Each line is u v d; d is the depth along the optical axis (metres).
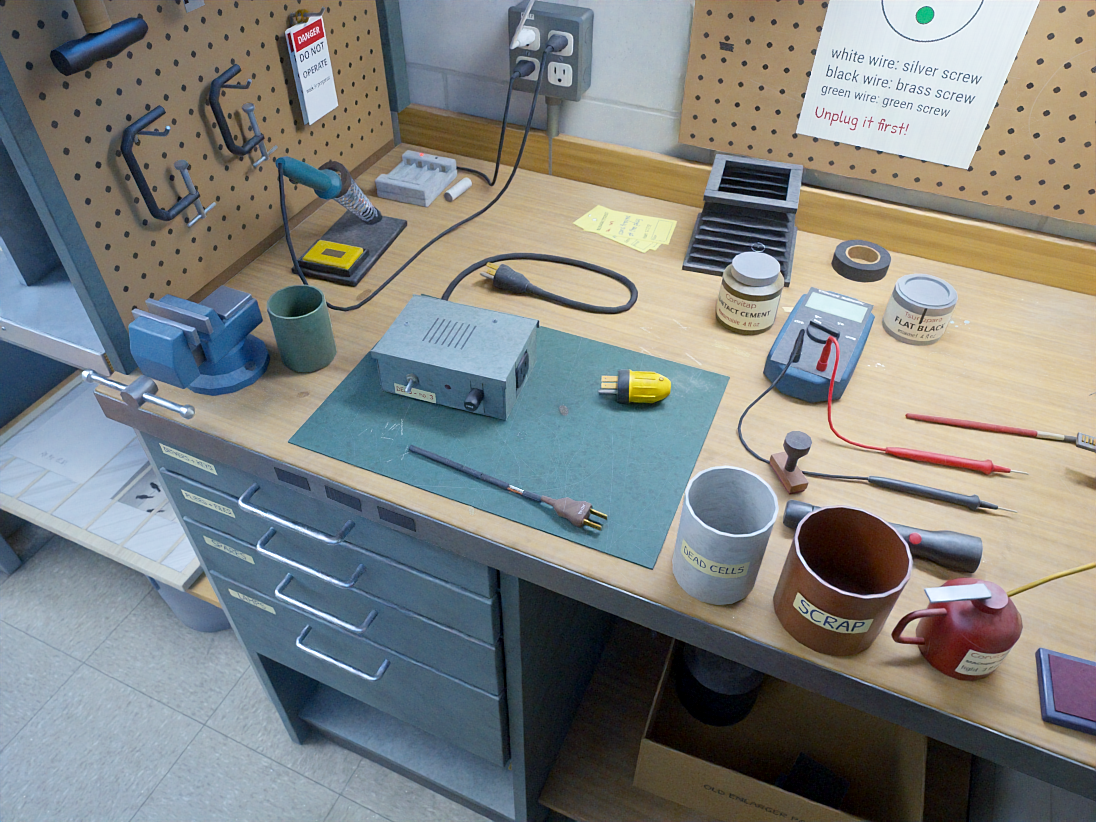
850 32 0.908
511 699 0.979
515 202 1.143
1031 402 0.852
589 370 0.886
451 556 0.790
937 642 0.622
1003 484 0.771
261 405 0.850
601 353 0.906
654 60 1.046
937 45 0.881
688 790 1.222
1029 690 0.624
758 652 0.664
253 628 1.159
